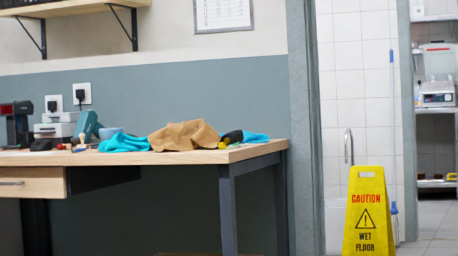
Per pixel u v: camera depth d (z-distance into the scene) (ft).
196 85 9.382
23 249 10.116
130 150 7.862
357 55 17.516
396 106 17.256
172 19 9.450
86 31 9.906
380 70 17.344
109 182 8.790
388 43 17.239
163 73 9.535
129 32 9.677
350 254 14.876
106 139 8.910
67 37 10.018
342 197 17.768
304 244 8.955
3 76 10.438
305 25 8.821
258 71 9.085
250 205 9.216
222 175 7.315
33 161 7.974
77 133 8.996
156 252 9.713
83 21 9.916
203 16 9.289
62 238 10.225
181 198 9.541
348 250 14.907
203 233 9.460
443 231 18.246
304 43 8.821
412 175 17.178
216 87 9.289
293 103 8.910
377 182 15.005
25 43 10.272
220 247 9.388
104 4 9.120
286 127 8.999
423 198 24.193
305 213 8.930
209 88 9.323
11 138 9.372
